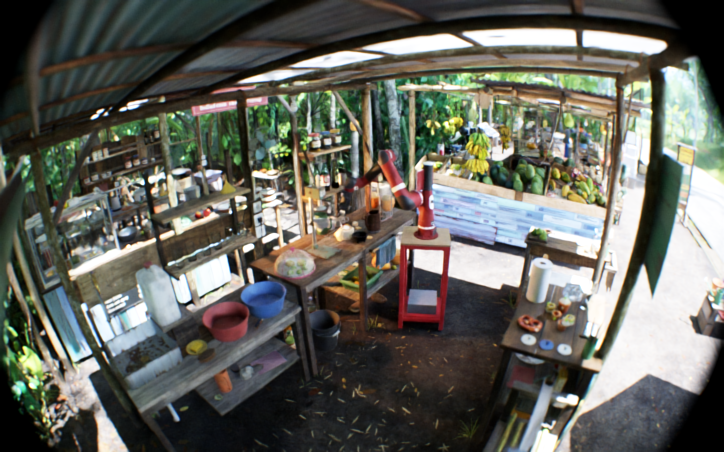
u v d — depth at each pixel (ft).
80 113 4.840
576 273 12.397
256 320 7.151
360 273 9.602
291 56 4.977
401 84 20.329
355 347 9.650
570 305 5.837
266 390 8.061
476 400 7.413
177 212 6.159
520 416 6.339
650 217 3.361
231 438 6.515
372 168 9.776
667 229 2.772
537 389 4.381
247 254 15.514
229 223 8.053
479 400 7.398
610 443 5.081
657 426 4.829
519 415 6.358
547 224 13.635
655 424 4.919
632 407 5.774
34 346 7.805
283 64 5.132
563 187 13.633
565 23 2.619
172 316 5.937
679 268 11.337
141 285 5.695
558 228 13.372
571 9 2.443
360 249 9.143
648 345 7.628
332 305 11.674
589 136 27.815
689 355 6.445
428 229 9.360
